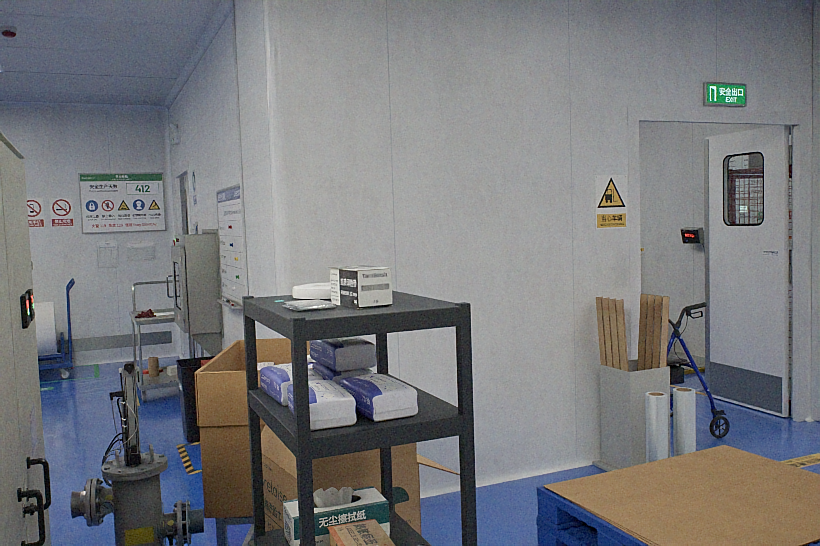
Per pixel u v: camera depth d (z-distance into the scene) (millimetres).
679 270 7749
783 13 4998
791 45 5043
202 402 2703
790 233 6490
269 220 3827
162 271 8738
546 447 4415
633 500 3137
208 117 5838
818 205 5145
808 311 5241
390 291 1523
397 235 3964
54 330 7641
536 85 4259
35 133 8136
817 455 4532
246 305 1769
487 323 4211
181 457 4923
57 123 8217
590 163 4436
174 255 6070
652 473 3452
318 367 1785
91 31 5288
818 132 5112
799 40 5070
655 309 4386
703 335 7494
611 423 4397
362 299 1494
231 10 4388
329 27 3758
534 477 4324
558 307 4398
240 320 5059
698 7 4704
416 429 1465
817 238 5167
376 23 3857
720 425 4928
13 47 5668
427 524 3710
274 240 3747
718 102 4778
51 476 4634
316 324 1373
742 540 2724
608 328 4350
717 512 2983
